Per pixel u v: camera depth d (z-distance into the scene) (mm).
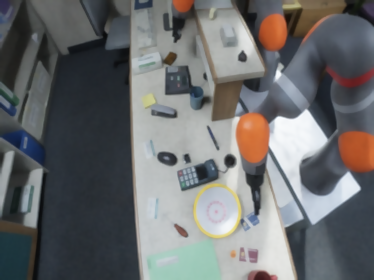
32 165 1718
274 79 1361
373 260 1411
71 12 2174
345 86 565
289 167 1094
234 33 971
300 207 1026
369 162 665
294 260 1456
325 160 896
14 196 1627
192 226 930
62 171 1884
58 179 1851
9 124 1633
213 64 886
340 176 875
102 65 2456
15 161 1612
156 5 1684
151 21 1560
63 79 2412
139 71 1320
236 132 735
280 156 1125
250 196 971
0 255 1191
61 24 2257
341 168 857
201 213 934
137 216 961
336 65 538
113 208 1717
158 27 1543
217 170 1027
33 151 1785
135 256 1546
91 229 1646
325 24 550
